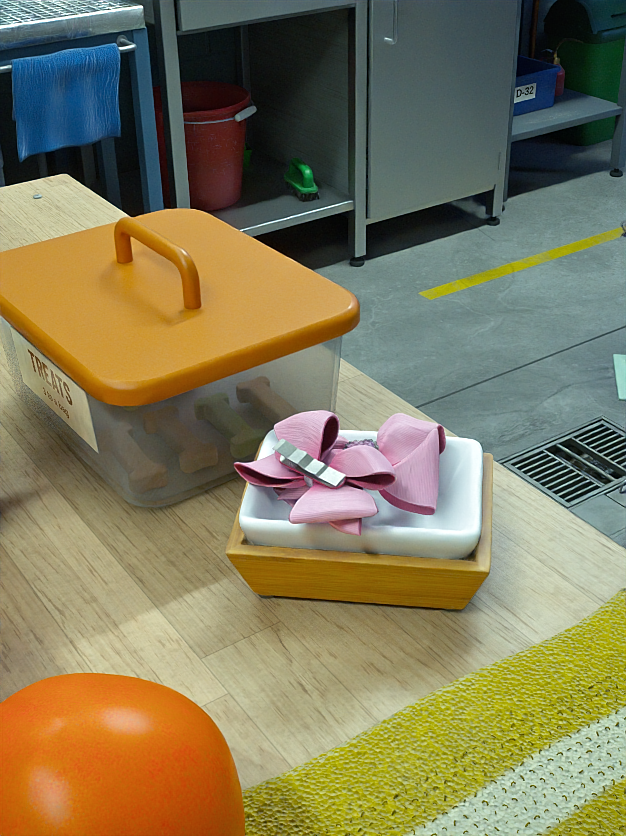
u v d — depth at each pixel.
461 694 0.485
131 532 0.596
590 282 2.873
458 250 3.061
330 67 2.827
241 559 0.526
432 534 0.511
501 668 0.498
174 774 0.334
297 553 0.522
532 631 0.526
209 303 0.628
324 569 0.523
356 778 0.447
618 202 3.350
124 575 0.565
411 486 0.543
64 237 0.713
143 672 0.507
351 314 0.618
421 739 0.464
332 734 0.474
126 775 0.327
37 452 0.663
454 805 0.437
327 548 0.525
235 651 0.518
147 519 0.605
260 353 0.586
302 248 3.089
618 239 3.110
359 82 2.725
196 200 2.811
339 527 0.509
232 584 0.558
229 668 0.508
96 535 0.594
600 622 0.523
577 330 2.646
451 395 2.398
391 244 3.104
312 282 0.649
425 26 2.748
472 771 0.451
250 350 0.582
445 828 0.427
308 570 0.526
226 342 0.587
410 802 0.438
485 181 3.090
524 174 3.572
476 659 0.511
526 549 0.578
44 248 0.698
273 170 3.090
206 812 0.336
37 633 0.530
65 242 0.706
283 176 3.047
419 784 0.445
